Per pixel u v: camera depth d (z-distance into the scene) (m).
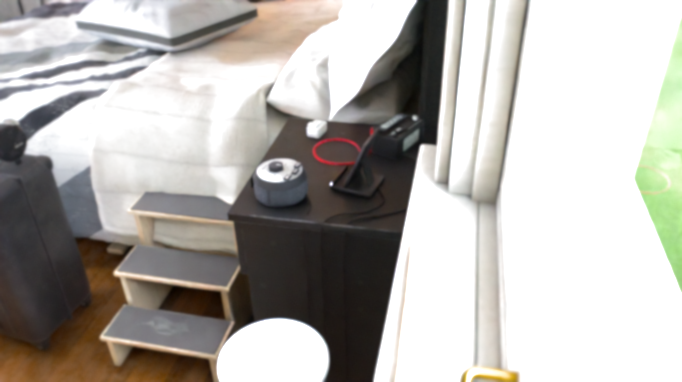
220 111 1.707
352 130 1.473
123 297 1.938
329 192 1.226
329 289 1.231
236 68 2.021
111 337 1.617
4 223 1.484
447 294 0.565
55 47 2.350
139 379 1.646
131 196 1.792
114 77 2.027
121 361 1.692
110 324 1.660
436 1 1.360
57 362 1.700
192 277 1.631
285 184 1.148
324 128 1.457
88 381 1.640
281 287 1.257
